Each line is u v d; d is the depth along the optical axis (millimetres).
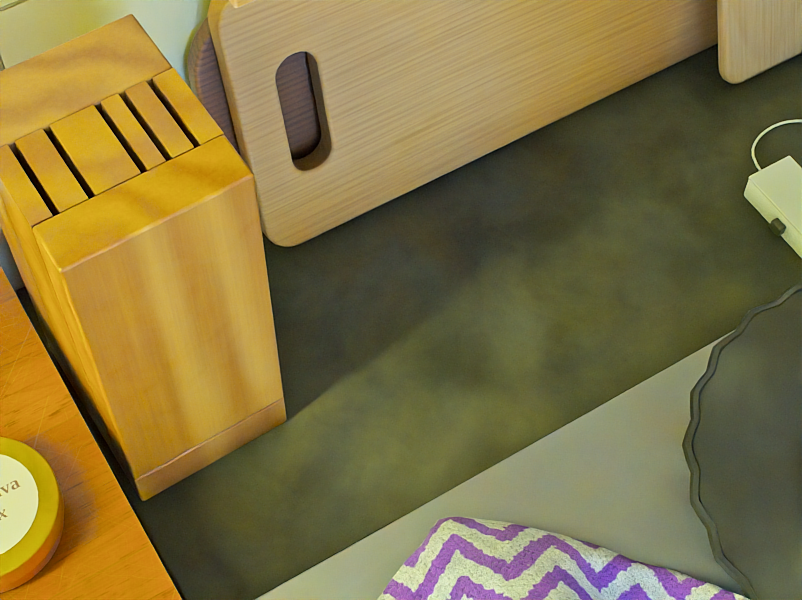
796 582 728
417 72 858
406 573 727
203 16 790
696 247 904
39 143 636
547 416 834
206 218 630
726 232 911
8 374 760
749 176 912
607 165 941
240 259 671
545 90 931
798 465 766
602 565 734
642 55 962
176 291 659
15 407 749
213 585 773
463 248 902
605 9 914
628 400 818
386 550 764
